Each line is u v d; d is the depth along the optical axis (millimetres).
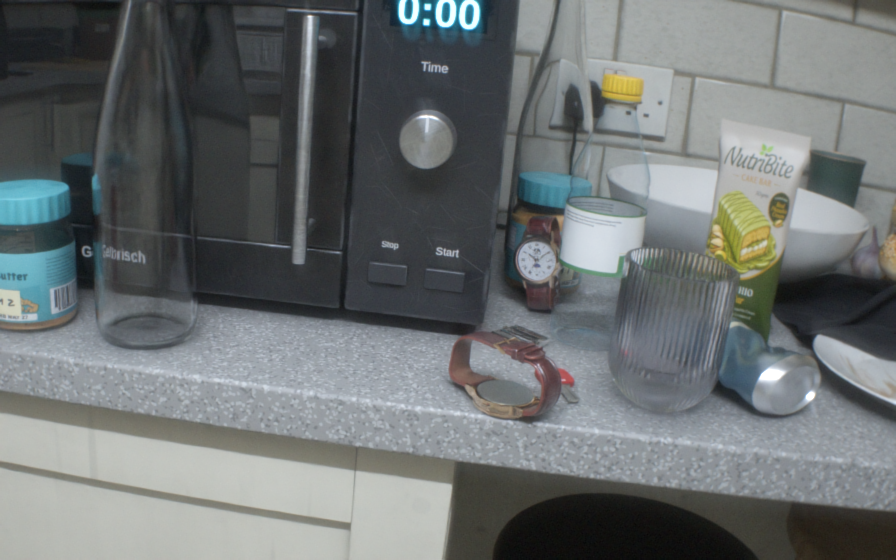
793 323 765
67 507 702
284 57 642
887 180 1010
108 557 713
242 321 706
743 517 1215
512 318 753
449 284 676
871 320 758
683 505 1226
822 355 668
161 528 691
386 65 630
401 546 646
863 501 545
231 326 695
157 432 650
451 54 619
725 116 1028
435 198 659
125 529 699
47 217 631
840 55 970
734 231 693
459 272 672
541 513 926
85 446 667
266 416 605
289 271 701
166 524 689
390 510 636
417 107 637
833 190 949
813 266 782
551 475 1247
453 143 622
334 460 630
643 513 934
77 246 727
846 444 560
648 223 833
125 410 625
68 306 668
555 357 677
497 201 653
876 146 998
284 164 671
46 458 679
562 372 639
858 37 956
